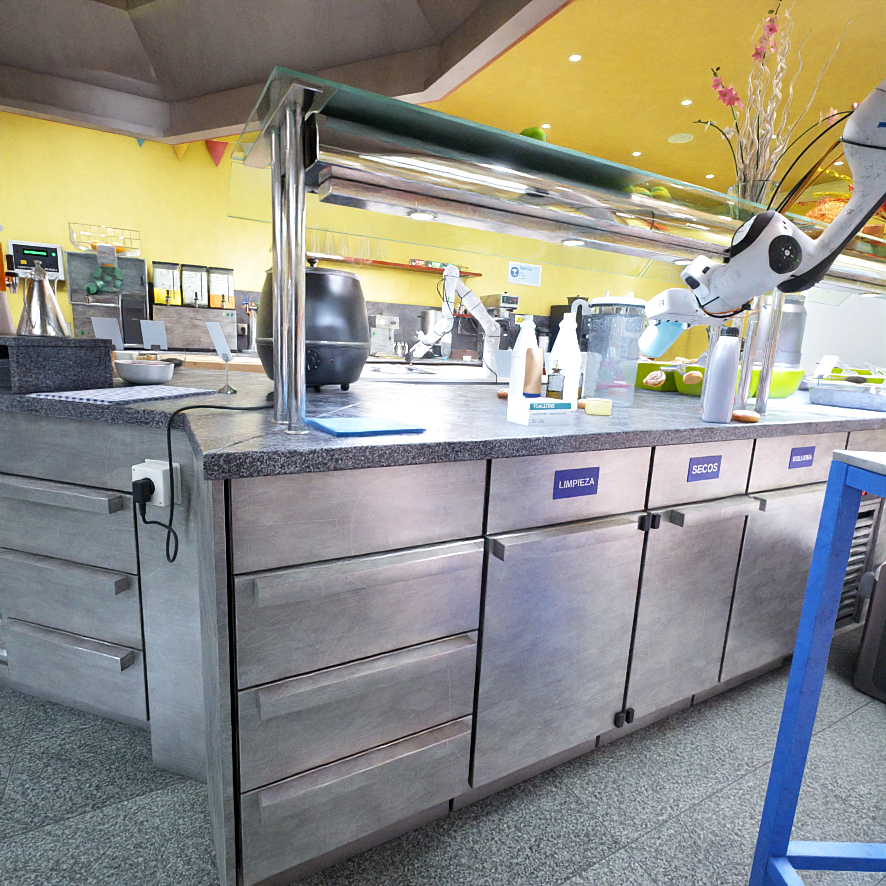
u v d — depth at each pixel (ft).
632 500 4.034
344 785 3.063
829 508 2.933
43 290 4.275
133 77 7.474
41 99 7.215
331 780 3.026
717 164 17.058
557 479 3.612
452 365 15.734
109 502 3.801
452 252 17.300
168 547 3.726
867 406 6.118
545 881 3.537
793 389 8.013
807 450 5.116
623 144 15.789
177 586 3.900
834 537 2.902
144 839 3.688
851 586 6.190
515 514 3.498
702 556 4.553
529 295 19.086
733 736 4.971
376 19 5.933
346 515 2.913
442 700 3.452
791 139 14.818
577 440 3.496
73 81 7.338
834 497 2.901
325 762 3.110
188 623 3.932
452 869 3.586
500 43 4.888
